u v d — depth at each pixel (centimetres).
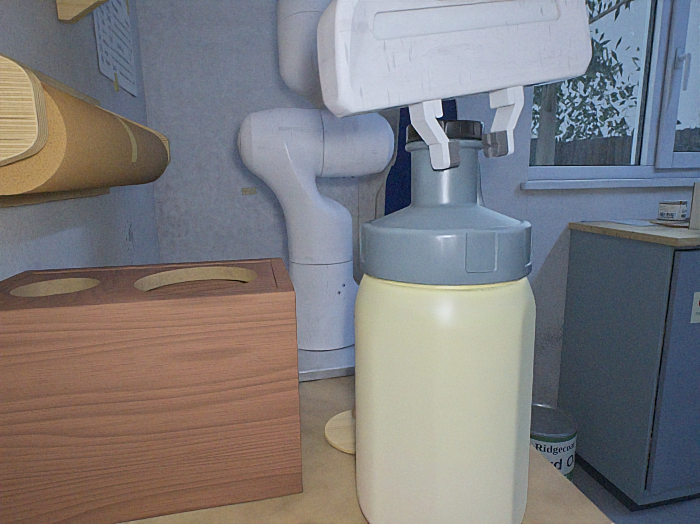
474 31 29.4
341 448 47.9
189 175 129.2
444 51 28.9
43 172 34.2
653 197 166.5
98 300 36.9
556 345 168.7
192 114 126.5
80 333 35.9
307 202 70.1
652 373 130.4
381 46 27.5
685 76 163.4
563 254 162.2
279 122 67.6
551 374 170.6
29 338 35.1
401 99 28.5
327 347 73.4
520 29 30.5
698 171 180.5
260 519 39.7
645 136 173.9
